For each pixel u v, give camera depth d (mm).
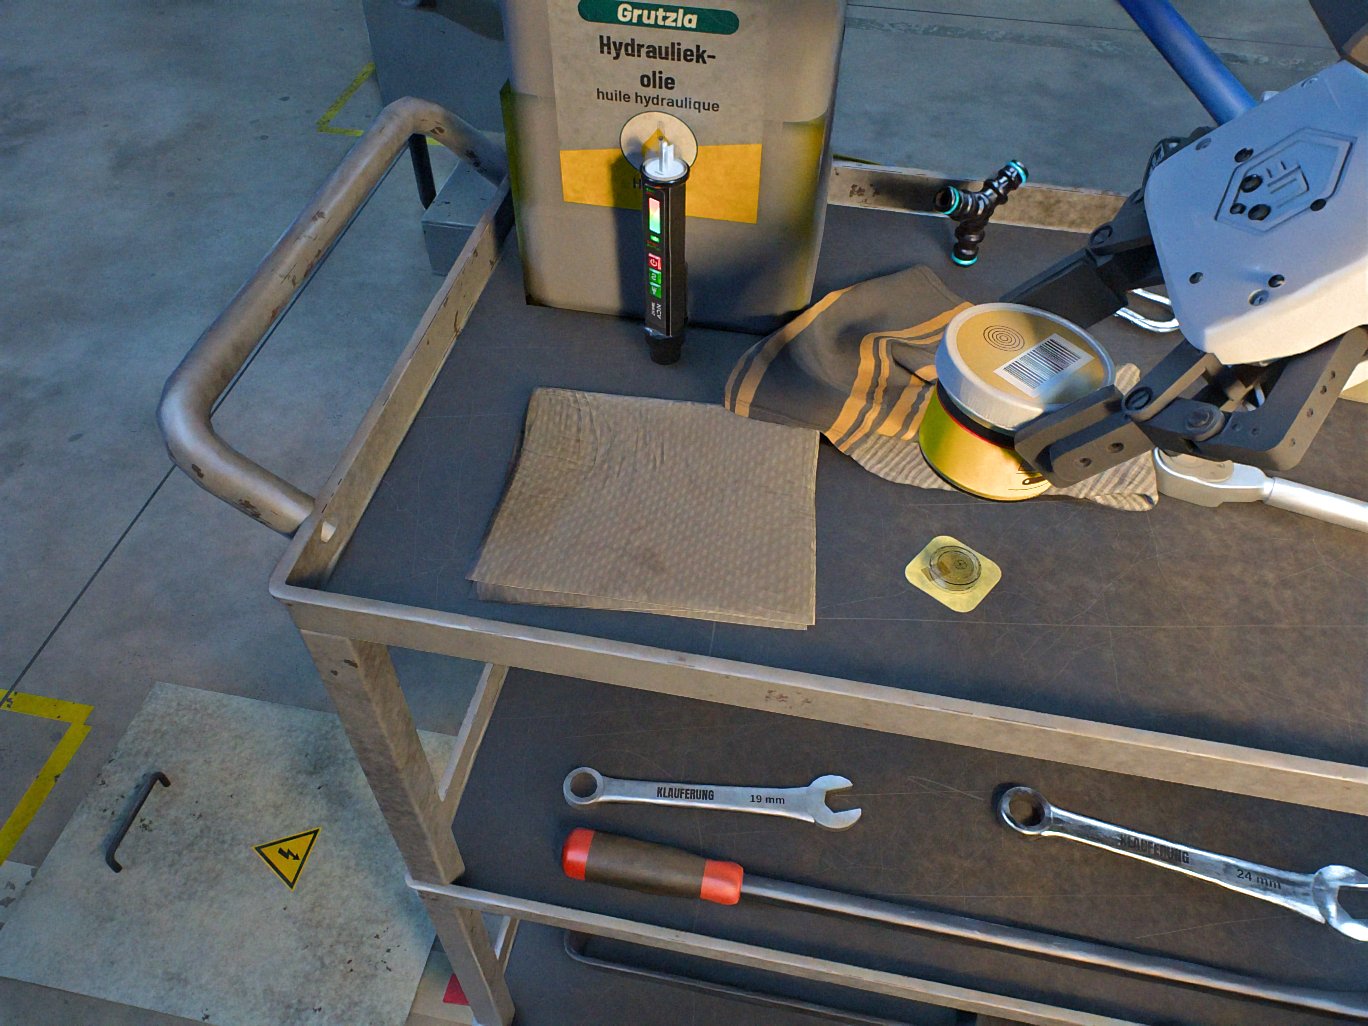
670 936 722
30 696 1501
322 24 2973
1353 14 235
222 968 1243
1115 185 2442
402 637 501
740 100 550
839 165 749
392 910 1291
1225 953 746
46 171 2440
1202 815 816
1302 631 516
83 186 2399
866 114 2656
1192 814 816
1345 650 509
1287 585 535
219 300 2121
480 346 656
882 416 578
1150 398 344
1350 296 298
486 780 830
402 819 670
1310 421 310
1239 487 558
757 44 527
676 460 581
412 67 1304
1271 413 313
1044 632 514
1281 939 753
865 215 758
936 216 758
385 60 1304
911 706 453
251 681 1522
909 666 500
